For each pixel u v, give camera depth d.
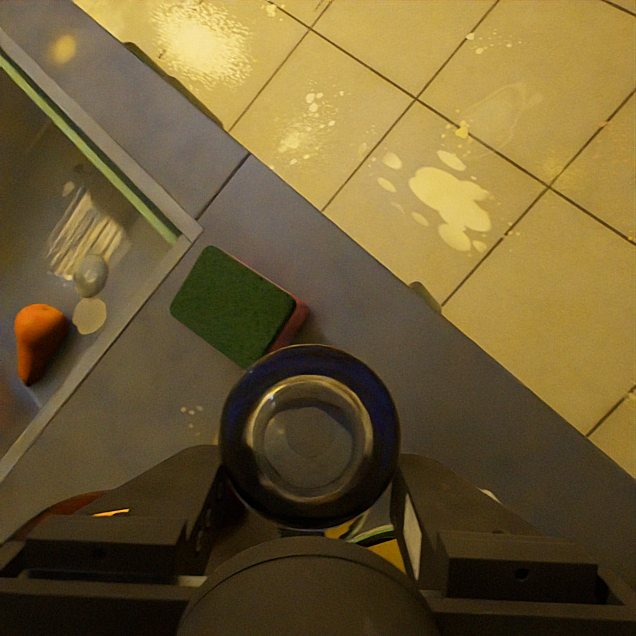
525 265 1.233
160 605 0.118
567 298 1.189
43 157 0.917
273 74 1.581
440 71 1.389
